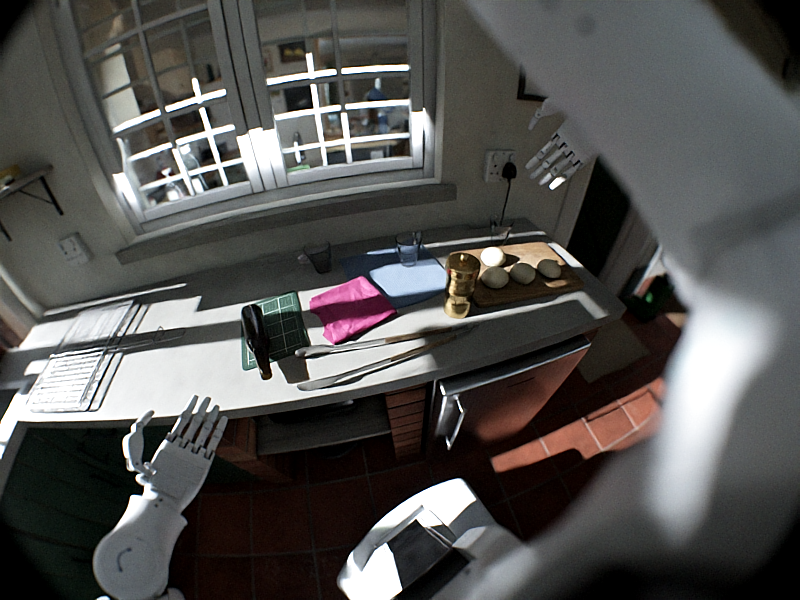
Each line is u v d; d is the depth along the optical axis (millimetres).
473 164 912
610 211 1732
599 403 1286
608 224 1780
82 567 344
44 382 470
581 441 1144
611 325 1702
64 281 712
